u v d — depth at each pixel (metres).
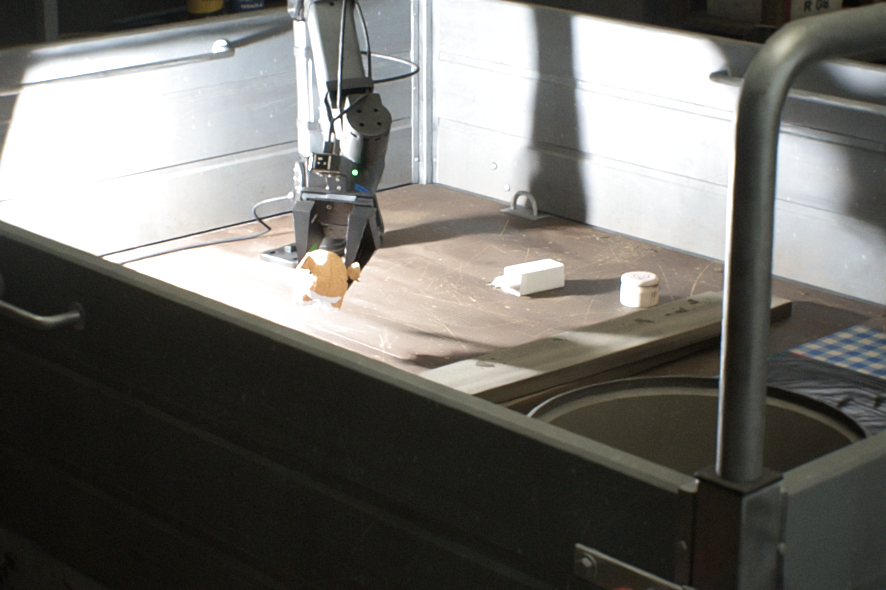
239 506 1.779
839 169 2.796
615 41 3.049
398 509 1.622
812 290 2.858
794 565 1.413
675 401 1.829
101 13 5.032
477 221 3.193
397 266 2.967
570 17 3.106
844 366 2.559
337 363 1.635
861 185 2.775
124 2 5.071
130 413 1.878
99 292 1.874
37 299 1.958
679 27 6.433
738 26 6.278
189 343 1.783
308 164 2.953
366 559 1.660
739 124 1.289
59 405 1.969
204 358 1.771
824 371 2.529
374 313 2.762
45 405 1.989
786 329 2.699
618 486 1.428
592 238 3.103
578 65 3.115
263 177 3.187
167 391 1.825
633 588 1.425
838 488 1.429
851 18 1.326
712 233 2.988
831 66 2.770
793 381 2.495
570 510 1.469
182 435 1.822
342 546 1.681
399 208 3.265
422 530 1.604
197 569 1.850
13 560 2.103
